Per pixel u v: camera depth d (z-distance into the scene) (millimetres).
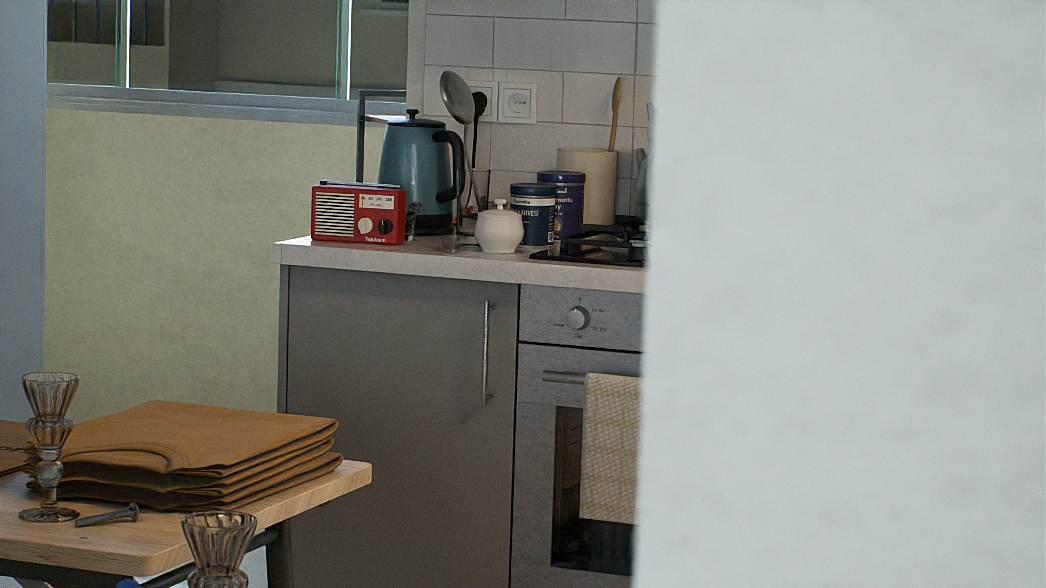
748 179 392
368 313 4518
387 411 4526
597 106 4943
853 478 391
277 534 3246
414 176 4725
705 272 396
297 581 4631
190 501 2963
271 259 7158
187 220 7243
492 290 4425
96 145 7325
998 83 376
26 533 2821
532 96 4981
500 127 5023
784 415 394
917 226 383
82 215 7368
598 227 4581
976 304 381
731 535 399
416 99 5090
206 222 7221
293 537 4624
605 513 4329
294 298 4568
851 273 388
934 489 387
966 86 378
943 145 380
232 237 7196
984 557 385
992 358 381
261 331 7195
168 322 7303
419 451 4511
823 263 389
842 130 386
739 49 390
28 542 2784
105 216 7340
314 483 3144
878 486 390
